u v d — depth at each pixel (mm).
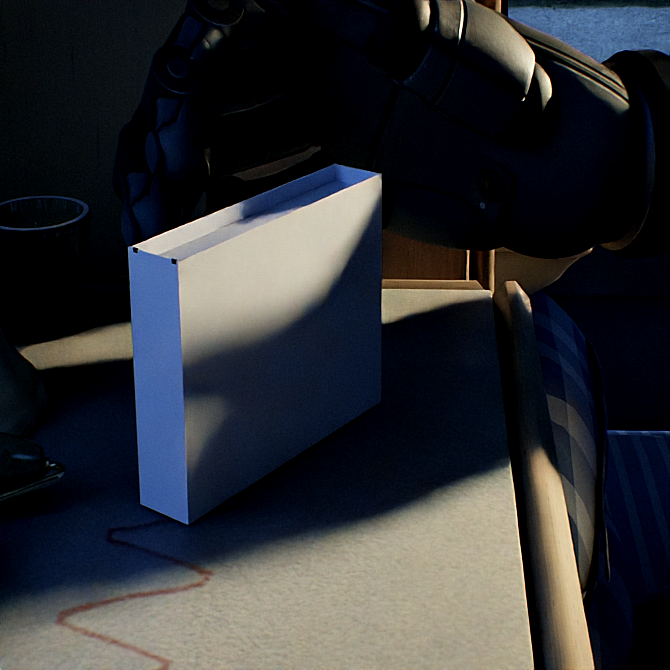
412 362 514
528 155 512
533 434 461
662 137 517
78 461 448
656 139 516
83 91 615
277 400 436
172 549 400
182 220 491
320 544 402
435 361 515
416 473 439
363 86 508
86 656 355
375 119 519
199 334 401
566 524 421
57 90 615
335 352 457
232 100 497
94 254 635
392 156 529
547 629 365
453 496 426
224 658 354
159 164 441
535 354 530
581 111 503
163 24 604
